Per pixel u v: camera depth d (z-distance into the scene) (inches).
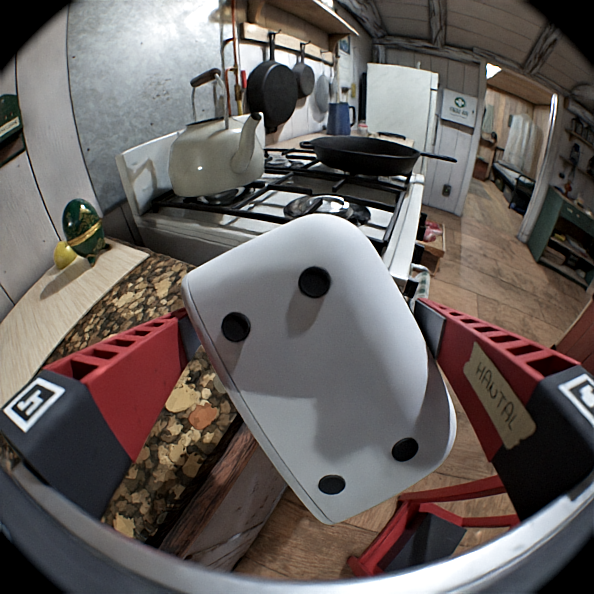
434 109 51.67
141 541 3.32
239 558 20.21
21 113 4.79
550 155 50.14
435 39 41.32
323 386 2.75
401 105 55.92
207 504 5.21
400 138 46.96
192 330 3.35
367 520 26.46
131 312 9.40
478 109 58.56
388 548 19.16
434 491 19.55
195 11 11.24
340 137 22.67
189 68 16.56
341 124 40.73
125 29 7.43
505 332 2.12
